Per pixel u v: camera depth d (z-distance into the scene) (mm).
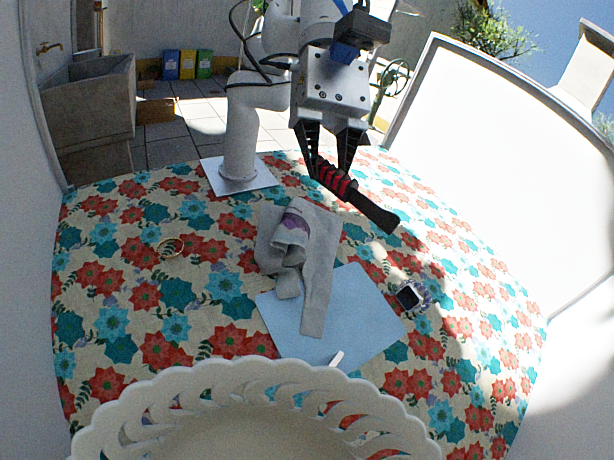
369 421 173
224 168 687
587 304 474
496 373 464
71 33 1102
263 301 468
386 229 214
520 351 529
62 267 364
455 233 850
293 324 452
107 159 1310
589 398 216
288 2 299
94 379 266
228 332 410
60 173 437
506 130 691
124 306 373
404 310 544
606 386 191
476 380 443
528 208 702
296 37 281
